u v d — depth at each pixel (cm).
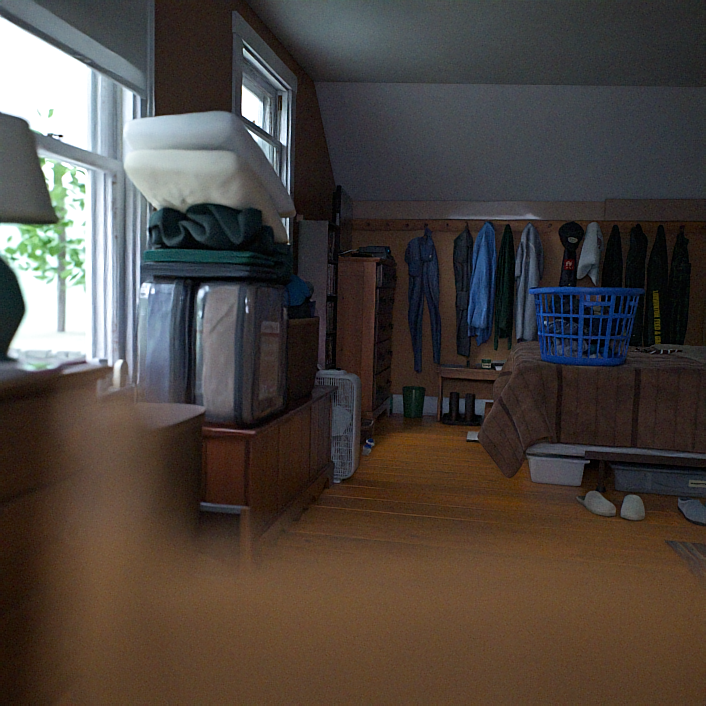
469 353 541.6
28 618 128.4
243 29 339.3
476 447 445.5
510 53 410.0
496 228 538.8
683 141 485.5
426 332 557.7
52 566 134.8
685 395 327.0
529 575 17.1
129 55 235.0
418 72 449.8
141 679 17.4
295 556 17.6
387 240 558.6
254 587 17.4
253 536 237.8
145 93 250.6
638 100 471.2
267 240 243.6
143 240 253.8
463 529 288.5
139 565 17.3
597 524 299.6
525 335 523.4
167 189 224.0
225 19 322.8
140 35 241.4
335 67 444.6
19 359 141.8
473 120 490.8
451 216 545.7
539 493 344.8
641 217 516.2
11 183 129.9
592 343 365.3
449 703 17.6
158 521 17.8
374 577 17.4
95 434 16.8
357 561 17.4
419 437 471.7
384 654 17.6
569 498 337.6
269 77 393.5
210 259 229.9
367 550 17.9
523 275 521.8
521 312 524.3
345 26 375.6
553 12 349.5
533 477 364.2
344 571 17.4
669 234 515.8
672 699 16.9
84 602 17.1
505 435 342.8
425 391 561.4
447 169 523.7
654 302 502.9
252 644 17.6
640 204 515.6
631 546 274.2
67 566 17.4
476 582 17.3
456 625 17.4
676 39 380.8
